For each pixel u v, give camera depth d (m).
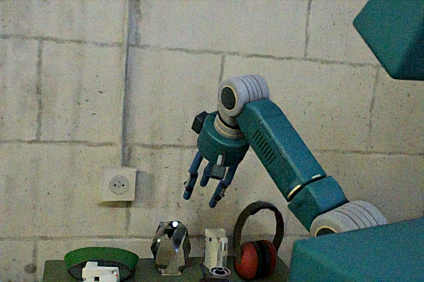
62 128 1.271
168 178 1.361
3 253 1.296
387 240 0.375
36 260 1.319
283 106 1.400
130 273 1.209
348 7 1.390
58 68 1.242
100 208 1.333
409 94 1.486
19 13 1.198
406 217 1.565
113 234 1.355
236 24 1.326
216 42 1.322
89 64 1.258
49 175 1.286
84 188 1.313
